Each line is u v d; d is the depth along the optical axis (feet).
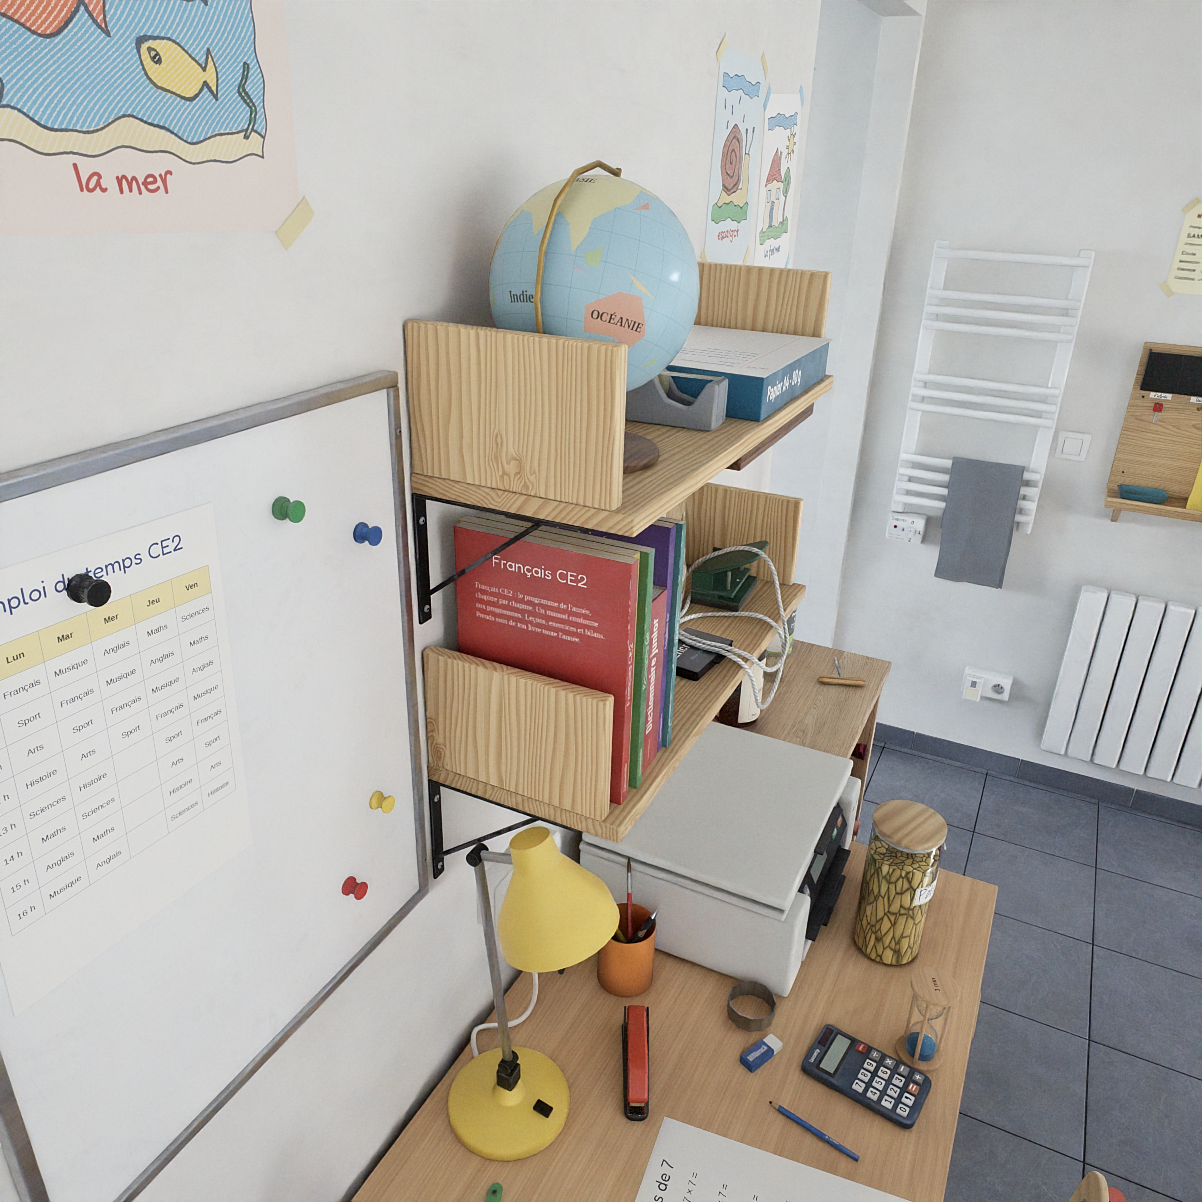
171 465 2.135
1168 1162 6.375
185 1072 2.599
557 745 3.140
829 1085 4.020
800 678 6.518
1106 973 7.856
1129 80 7.738
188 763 2.366
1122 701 9.245
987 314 8.567
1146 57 7.637
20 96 1.716
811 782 5.042
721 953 4.489
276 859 2.753
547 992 4.439
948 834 9.424
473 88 2.877
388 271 2.708
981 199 8.504
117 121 1.889
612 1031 4.253
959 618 9.985
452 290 2.997
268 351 2.371
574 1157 3.715
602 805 3.153
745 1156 3.736
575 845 4.954
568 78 3.339
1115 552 9.083
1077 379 8.690
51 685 1.980
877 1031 4.295
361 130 2.497
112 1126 2.399
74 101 1.804
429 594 3.174
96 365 1.964
